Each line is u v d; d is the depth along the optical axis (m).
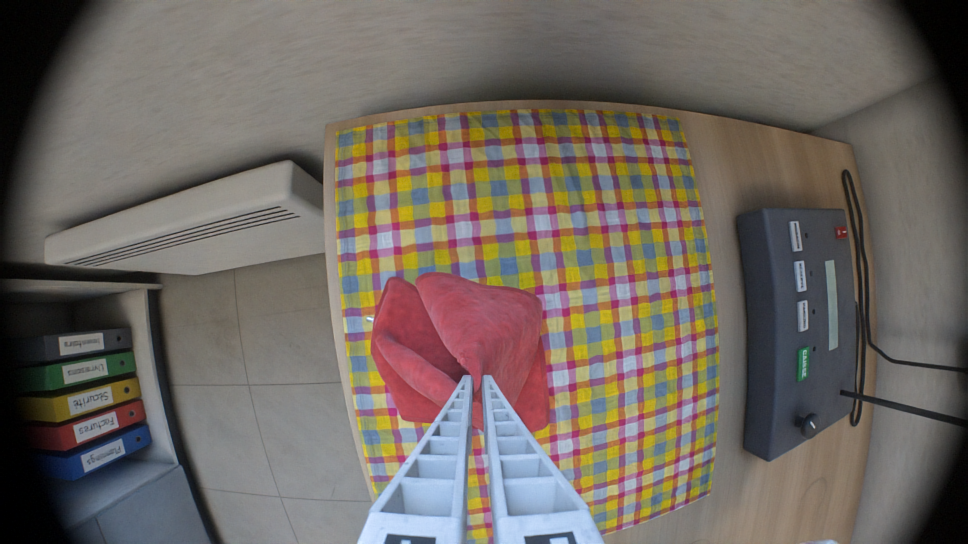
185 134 0.251
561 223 0.268
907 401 0.265
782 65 0.240
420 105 0.339
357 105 0.311
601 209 0.272
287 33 0.179
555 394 0.263
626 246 0.273
